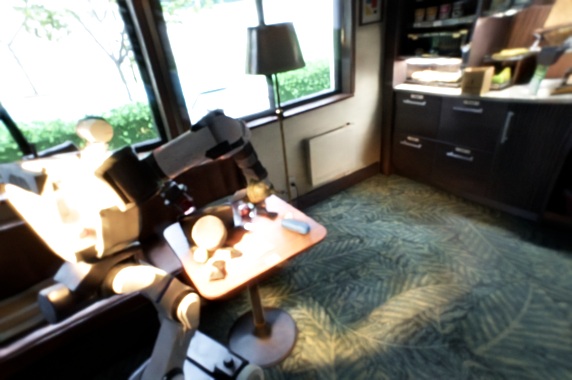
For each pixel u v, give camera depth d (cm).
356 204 303.6
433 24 265.4
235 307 212.3
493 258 224.1
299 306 206.5
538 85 221.8
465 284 207.0
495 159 253.2
